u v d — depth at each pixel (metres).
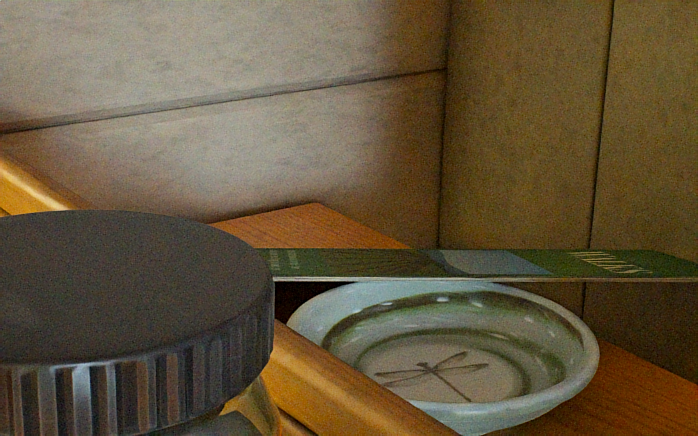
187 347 0.181
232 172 0.559
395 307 0.428
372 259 0.472
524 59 0.569
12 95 0.488
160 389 0.181
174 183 0.542
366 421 0.242
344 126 0.589
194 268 0.206
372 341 0.415
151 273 0.204
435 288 0.431
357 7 0.574
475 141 0.605
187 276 0.203
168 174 0.539
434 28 0.606
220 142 0.550
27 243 0.214
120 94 0.516
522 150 0.580
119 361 0.176
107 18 0.502
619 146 0.532
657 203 0.521
